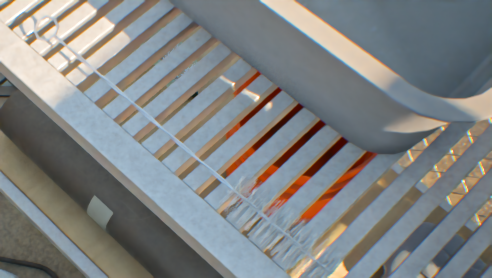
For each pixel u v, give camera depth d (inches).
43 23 32.09
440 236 27.23
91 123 29.76
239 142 29.20
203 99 30.11
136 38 31.66
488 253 49.82
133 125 29.68
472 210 27.64
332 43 23.50
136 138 29.91
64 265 62.73
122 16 32.06
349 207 27.88
